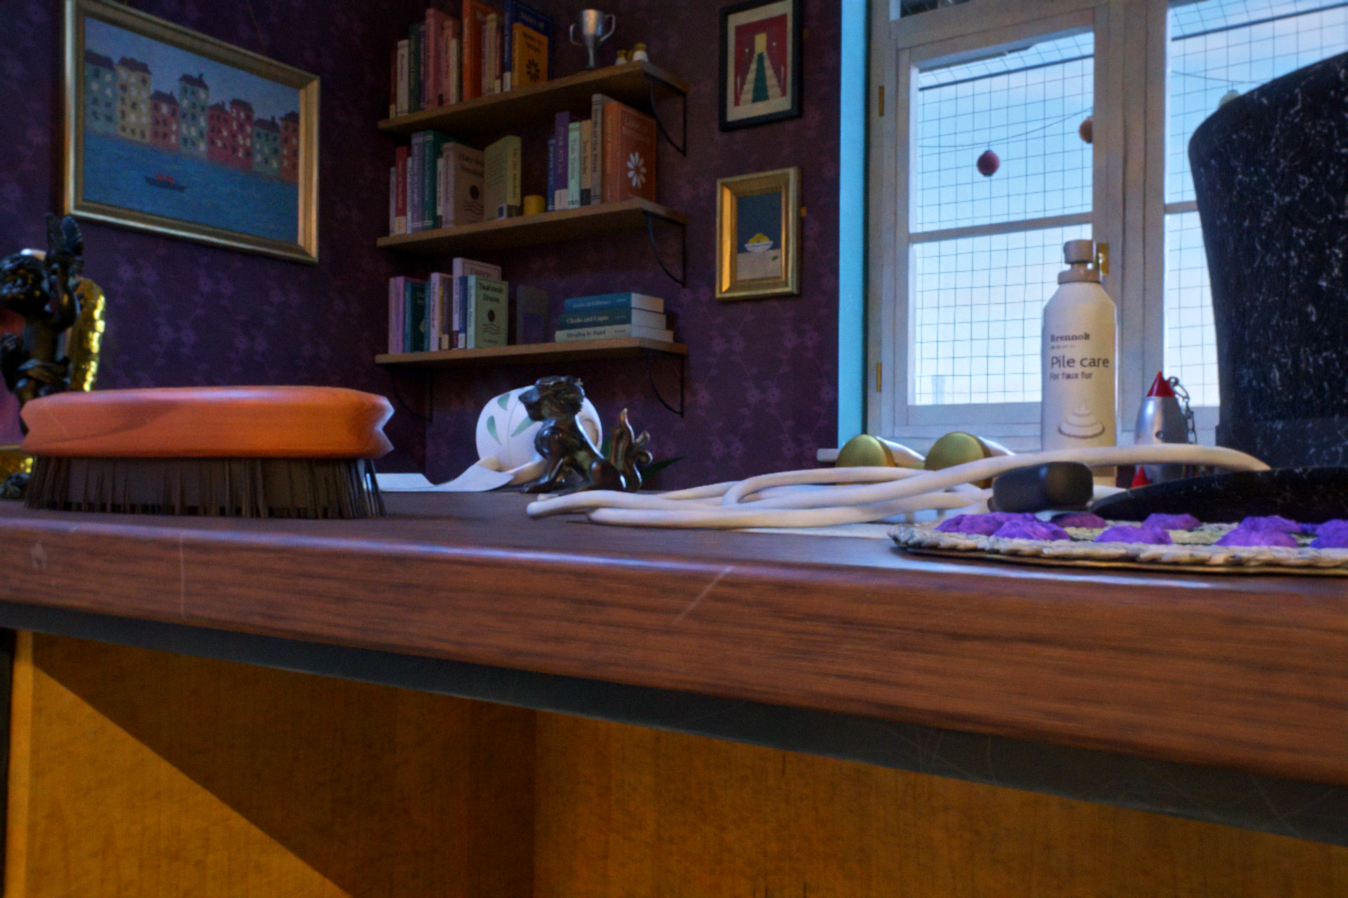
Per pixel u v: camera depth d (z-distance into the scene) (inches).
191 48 108.83
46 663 18.36
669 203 115.27
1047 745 8.49
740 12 110.62
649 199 114.53
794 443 106.64
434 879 25.22
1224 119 15.15
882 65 109.31
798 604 9.03
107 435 17.47
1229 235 15.40
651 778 26.09
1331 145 13.62
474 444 129.55
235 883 21.15
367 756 23.67
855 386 107.19
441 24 124.57
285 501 16.27
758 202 108.97
